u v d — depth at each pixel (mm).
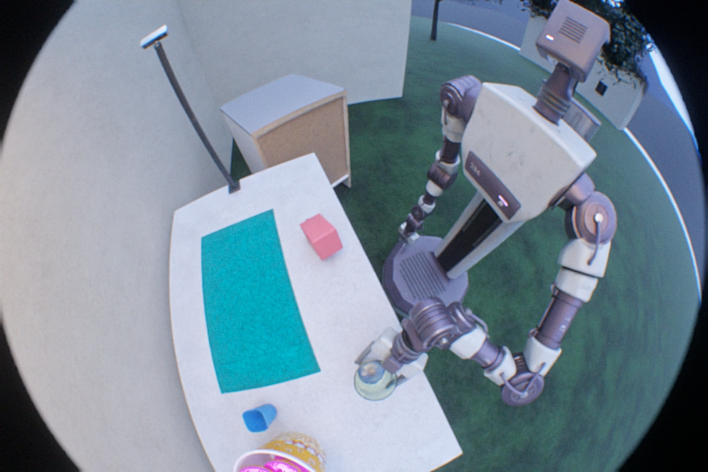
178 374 494
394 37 1818
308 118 994
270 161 1014
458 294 1017
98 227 344
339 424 404
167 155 840
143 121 612
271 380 463
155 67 639
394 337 377
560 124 237
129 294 427
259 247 674
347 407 430
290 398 442
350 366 489
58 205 173
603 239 173
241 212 759
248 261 649
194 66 1218
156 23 494
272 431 385
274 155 1007
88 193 303
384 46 1909
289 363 490
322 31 1575
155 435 229
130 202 526
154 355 429
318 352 510
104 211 379
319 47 1736
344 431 393
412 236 1034
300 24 1434
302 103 917
